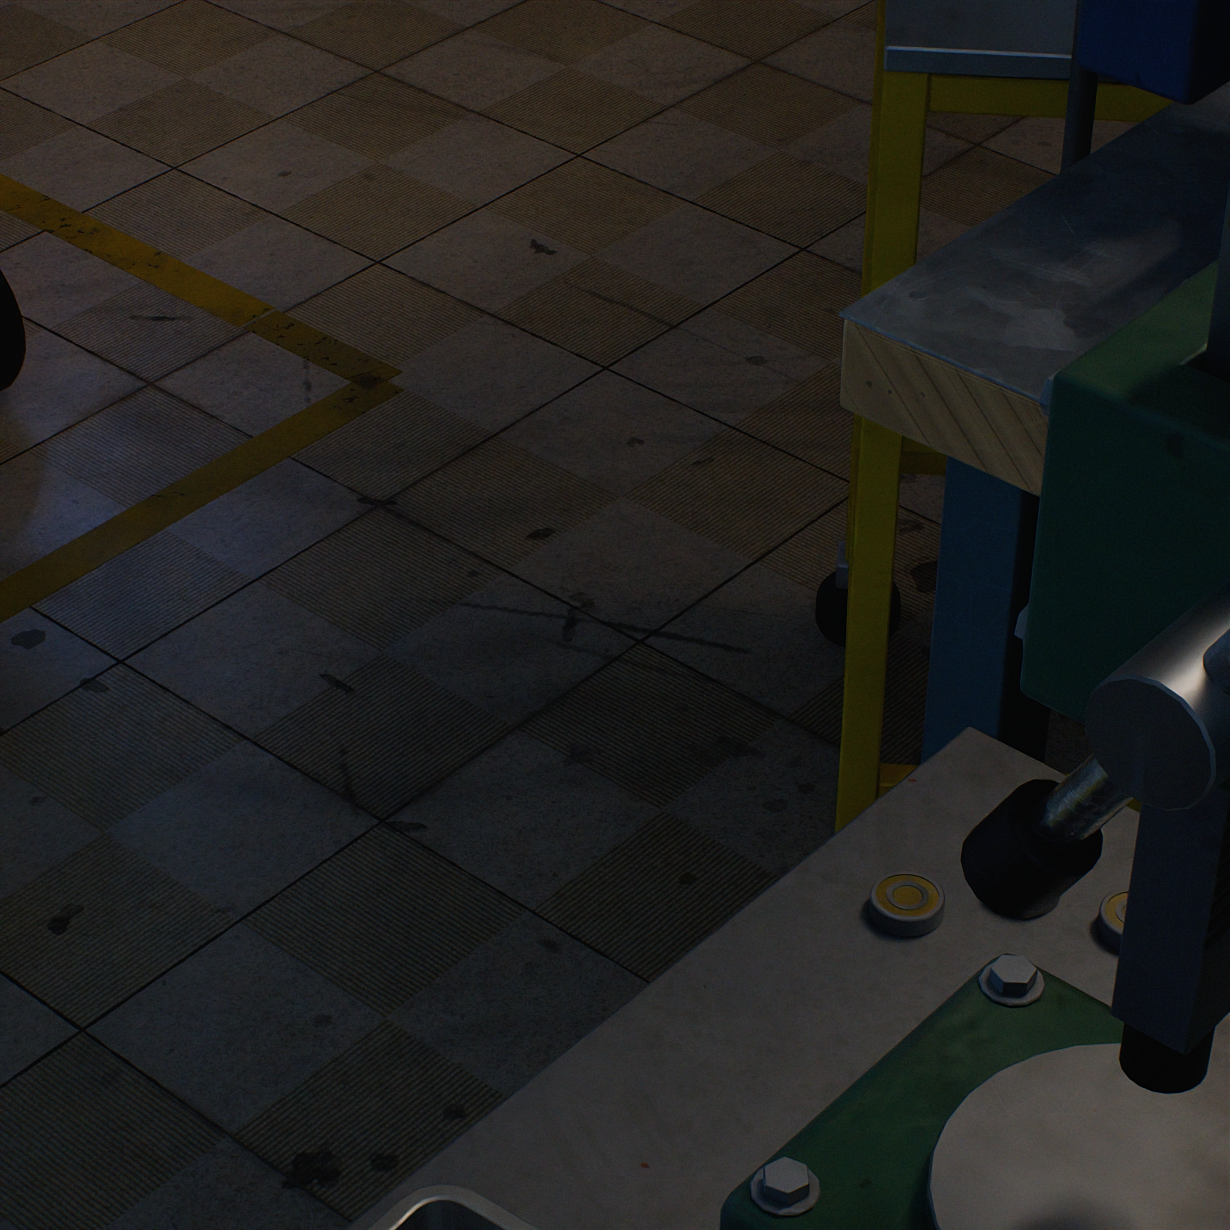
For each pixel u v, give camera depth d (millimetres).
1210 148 1267
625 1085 957
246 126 3212
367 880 2229
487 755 2349
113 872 2235
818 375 2807
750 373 2809
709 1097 953
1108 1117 875
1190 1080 808
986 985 935
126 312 2895
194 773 2329
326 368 2812
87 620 2490
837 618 2444
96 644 2463
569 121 3224
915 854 1048
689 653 2457
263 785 2318
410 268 2965
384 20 3428
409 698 2407
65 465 2678
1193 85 1164
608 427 2732
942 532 1202
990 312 1155
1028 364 1124
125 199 3079
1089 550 695
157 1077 2062
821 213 3061
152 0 3471
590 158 3155
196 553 2569
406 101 3261
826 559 2566
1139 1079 810
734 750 2356
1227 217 658
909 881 1025
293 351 2836
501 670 2438
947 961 1004
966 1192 851
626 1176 925
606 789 2316
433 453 2696
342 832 2273
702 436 2721
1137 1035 803
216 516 2614
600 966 2156
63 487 2650
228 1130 2022
